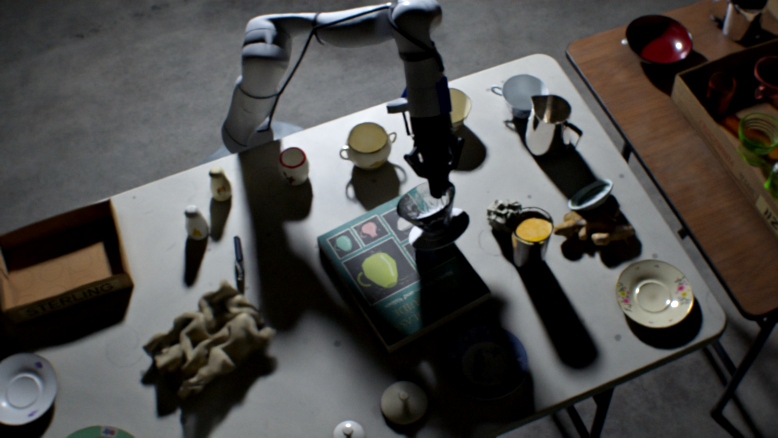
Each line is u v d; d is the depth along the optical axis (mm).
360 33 1776
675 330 1797
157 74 3218
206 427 1724
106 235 1958
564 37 3244
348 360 1790
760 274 1856
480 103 2120
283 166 1968
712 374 2544
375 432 1710
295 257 1918
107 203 1954
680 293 1826
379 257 1879
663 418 2482
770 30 2222
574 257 1895
